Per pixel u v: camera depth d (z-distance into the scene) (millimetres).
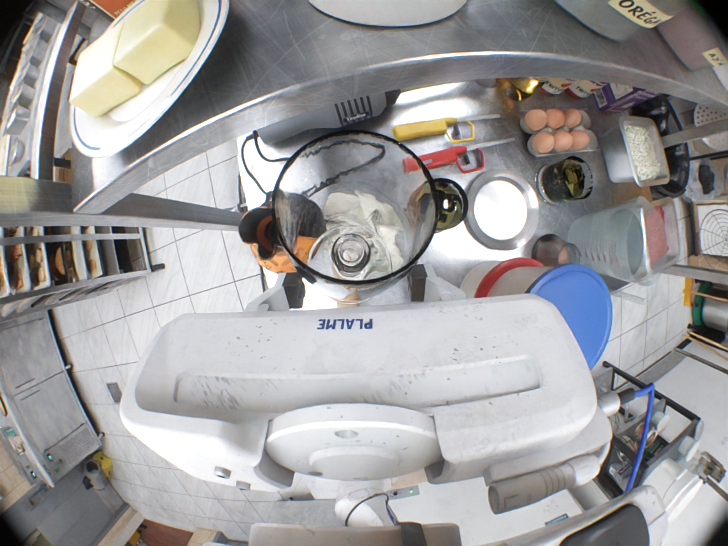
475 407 80
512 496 63
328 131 487
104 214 151
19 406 856
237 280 1452
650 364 1465
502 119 472
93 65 72
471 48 102
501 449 68
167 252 1440
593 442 70
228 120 115
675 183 579
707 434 600
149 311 1496
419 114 478
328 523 1294
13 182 66
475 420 76
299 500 1667
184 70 91
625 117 361
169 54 88
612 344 1448
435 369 96
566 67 109
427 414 80
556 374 84
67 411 1348
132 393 77
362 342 107
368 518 417
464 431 73
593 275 266
